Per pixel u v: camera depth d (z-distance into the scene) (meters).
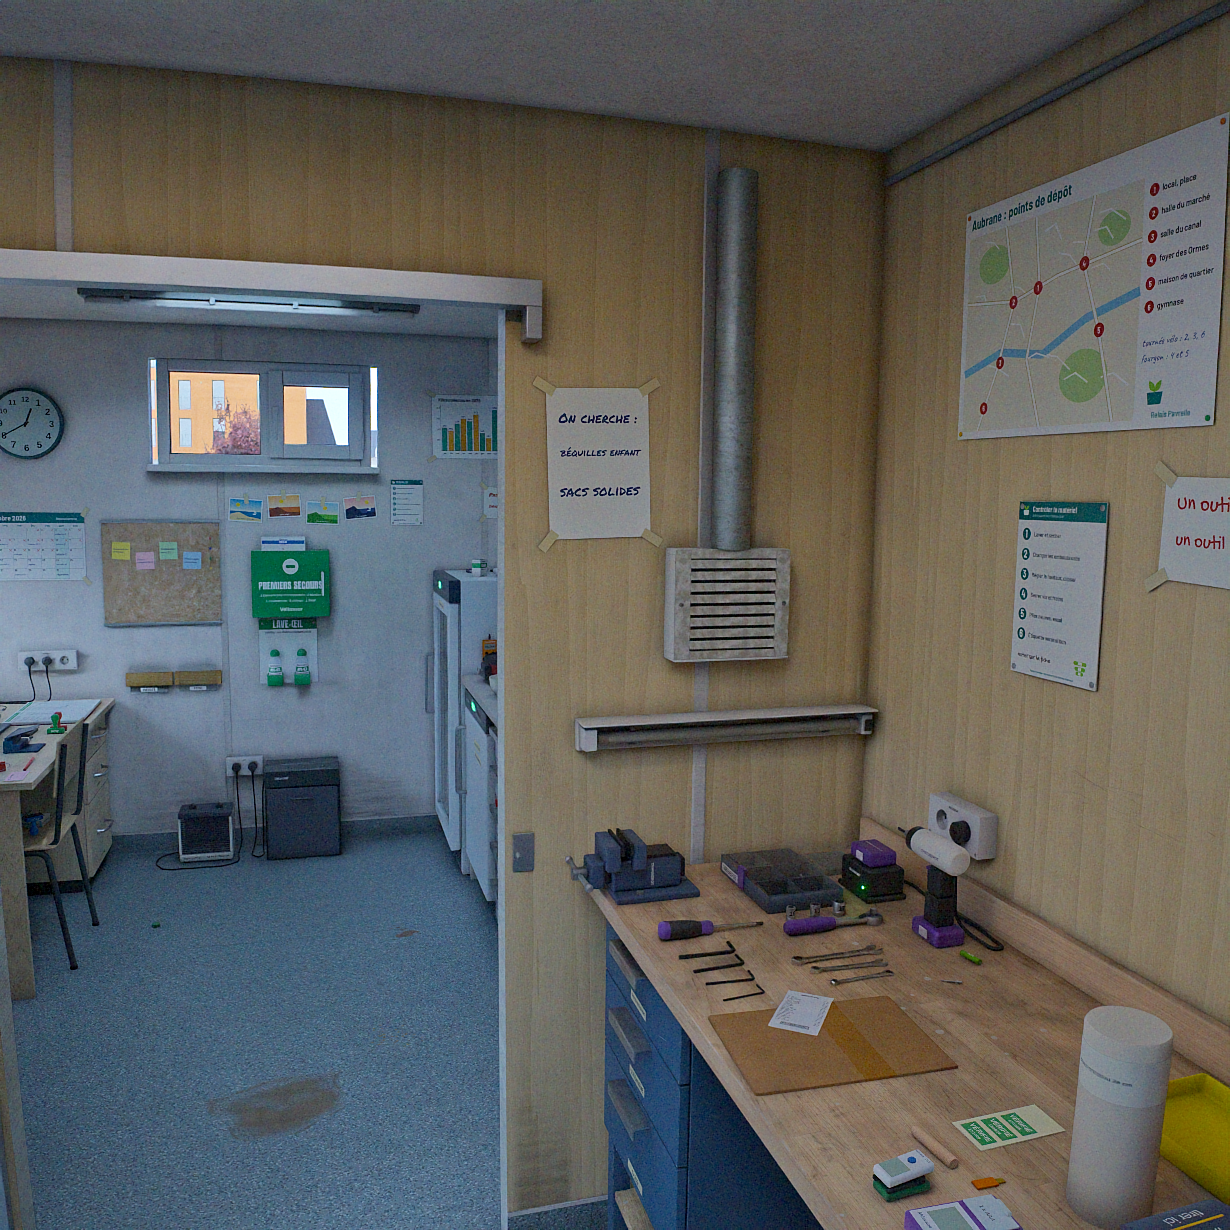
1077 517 1.603
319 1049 2.980
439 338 4.710
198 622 4.529
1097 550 1.562
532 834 2.064
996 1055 1.396
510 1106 2.123
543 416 1.980
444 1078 2.846
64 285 1.696
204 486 4.486
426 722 4.895
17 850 3.151
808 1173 1.144
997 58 1.642
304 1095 2.741
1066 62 1.593
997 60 1.650
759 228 2.064
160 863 4.465
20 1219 1.856
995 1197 1.069
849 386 2.162
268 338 4.493
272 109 1.774
